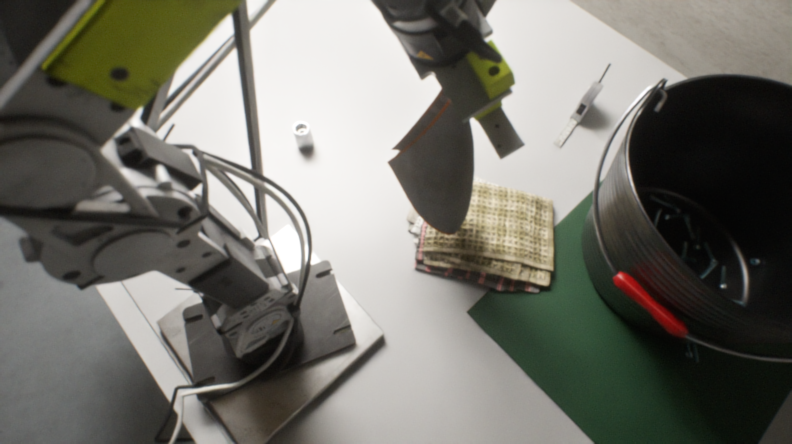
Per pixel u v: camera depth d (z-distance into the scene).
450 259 0.649
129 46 0.163
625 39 0.903
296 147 0.758
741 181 0.653
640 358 0.616
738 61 0.894
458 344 0.619
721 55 0.911
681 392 0.598
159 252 0.262
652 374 0.607
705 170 0.675
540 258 0.659
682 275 0.445
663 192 0.730
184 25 0.169
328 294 0.616
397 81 0.832
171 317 0.604
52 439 1.337
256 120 0.330
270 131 0.771
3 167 0.167
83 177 0.191
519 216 0.673
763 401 0.596
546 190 0.736
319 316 0.602
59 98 0.169
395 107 0.804
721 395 0.598
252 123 0.333
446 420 0.575
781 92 0.555
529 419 0.579
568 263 0.676
